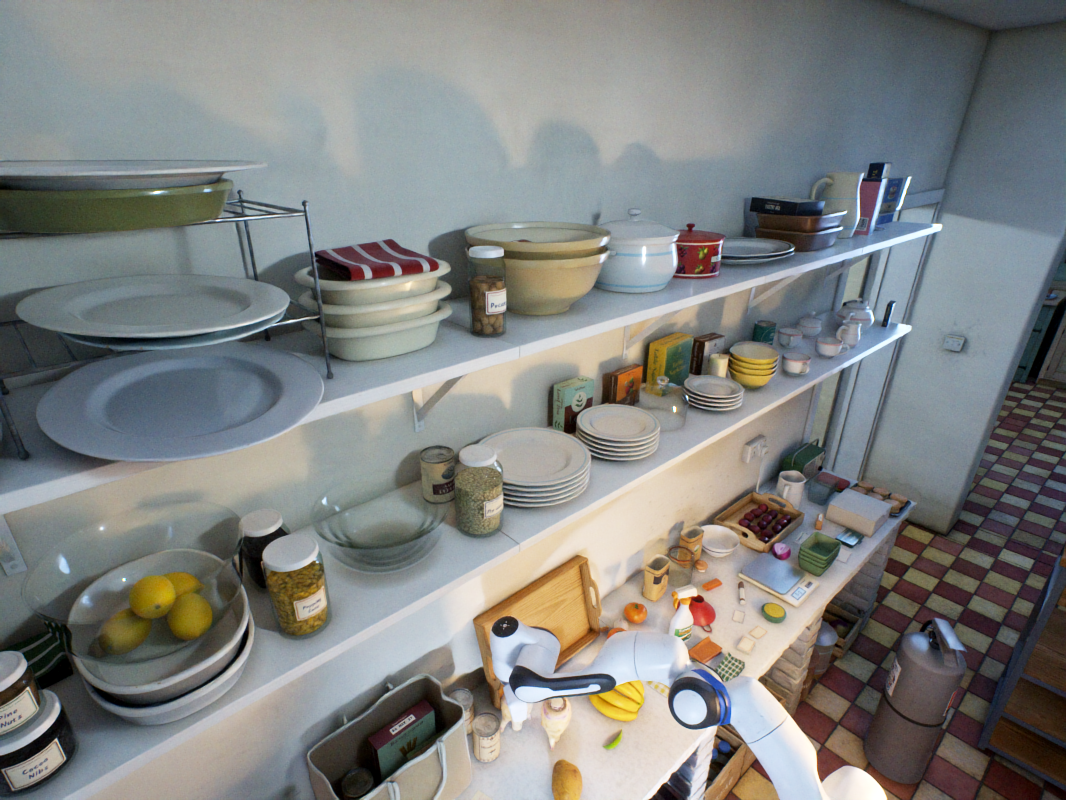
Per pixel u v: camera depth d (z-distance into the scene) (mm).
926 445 3725
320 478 1237
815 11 1906
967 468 3596
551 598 1921
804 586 2234
